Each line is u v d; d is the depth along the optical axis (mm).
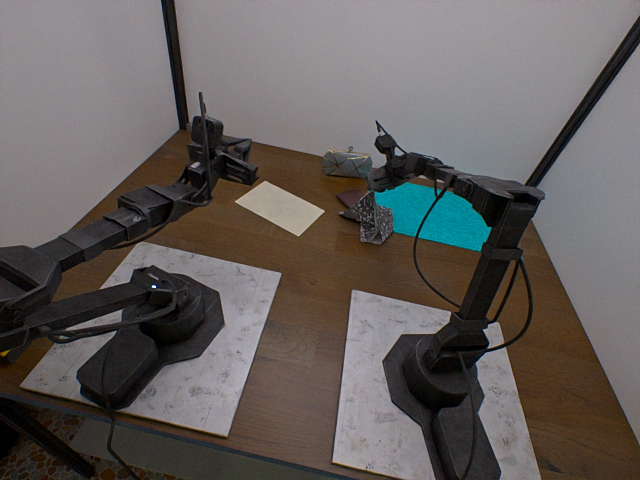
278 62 1144
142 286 588
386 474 584
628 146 886
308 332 772
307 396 669
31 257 387
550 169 1195
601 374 804
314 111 1235
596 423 715
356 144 1293
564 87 1051
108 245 460
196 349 686
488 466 567
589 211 970
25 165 726
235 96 1248
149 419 599
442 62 1062
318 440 616
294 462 586
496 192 483
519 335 541
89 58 831
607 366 806
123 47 938
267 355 718
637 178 838
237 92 1237
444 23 994
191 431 597
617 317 808
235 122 1317
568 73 1024
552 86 1054
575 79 1032
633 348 752
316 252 960
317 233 1019
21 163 716
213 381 654
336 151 1194
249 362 692
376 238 1040
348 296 863
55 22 721
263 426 619
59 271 397
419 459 608
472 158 1253
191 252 894
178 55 1173
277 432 615
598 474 642
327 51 1096
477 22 979
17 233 743
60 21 732
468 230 1131
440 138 1223
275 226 1014
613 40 954
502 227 498
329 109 1221
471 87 1095
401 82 1120
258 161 1259
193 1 1066
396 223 1103
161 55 1120
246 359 695
